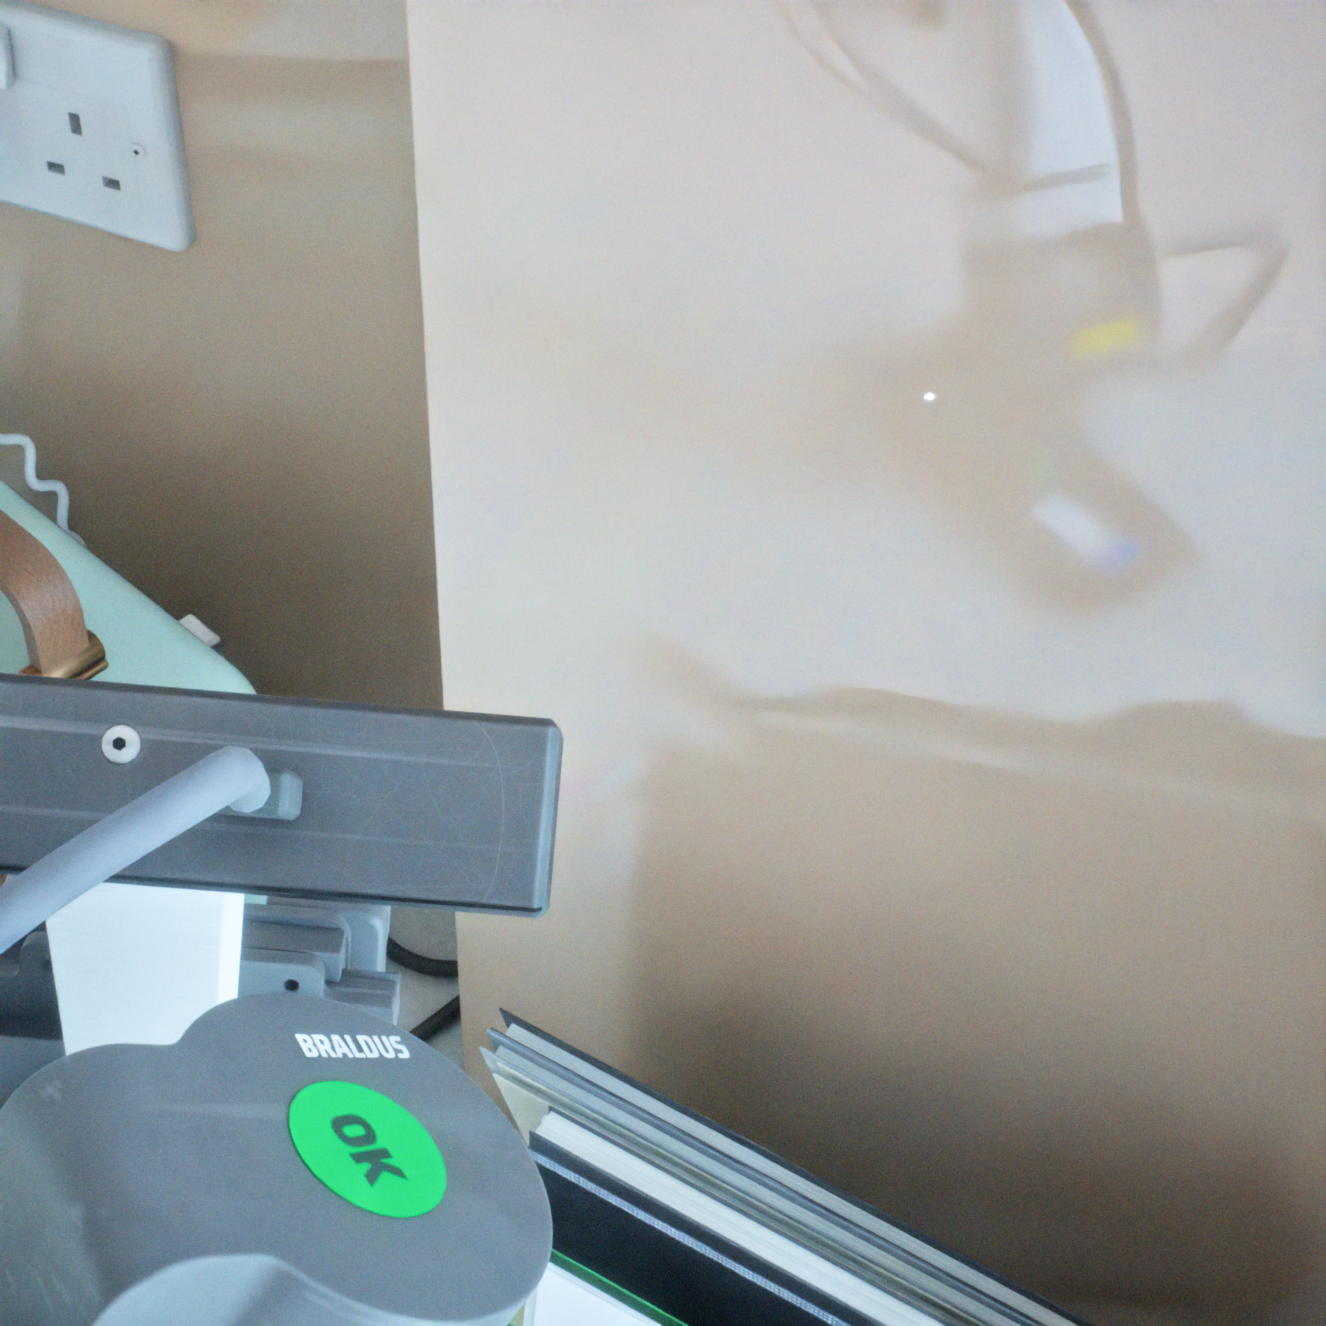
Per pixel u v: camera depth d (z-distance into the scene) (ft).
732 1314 2.713
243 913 1.490
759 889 2.824
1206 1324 3.064
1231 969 2.628
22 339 3.386
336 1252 1.093
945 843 2.660
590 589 2.601
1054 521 2.315
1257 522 2.231
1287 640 2.308
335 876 1.312
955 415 2.275
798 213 2.191
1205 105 1.980
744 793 2.725
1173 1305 3.063
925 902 2.735
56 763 1.314
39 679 1.320
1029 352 2.199
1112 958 2.685
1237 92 1.962
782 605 2.515
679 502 2.473
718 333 2.313
